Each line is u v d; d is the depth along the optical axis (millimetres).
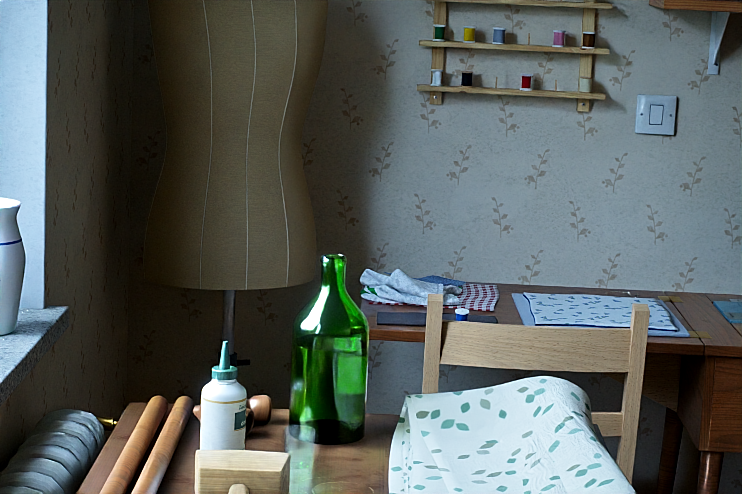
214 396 2138
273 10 3038
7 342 2387
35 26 2531
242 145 3068
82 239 2915
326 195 3430
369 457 2260
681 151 3402
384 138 3407
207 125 3049
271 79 3030
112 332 3292
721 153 3401
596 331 2873
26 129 2560
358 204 3433
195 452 2247
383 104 3395
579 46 3367
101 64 3022
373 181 3423
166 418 2398
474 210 3431
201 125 3052
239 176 3075
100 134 3047
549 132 3399
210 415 2144
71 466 2272
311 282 3464
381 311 3114
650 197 3420
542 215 3430
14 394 2424
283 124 3094
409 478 2145
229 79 3007
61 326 2577
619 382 3491
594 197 3422
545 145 3404
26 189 2577
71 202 2797
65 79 2694
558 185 3419
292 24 3051
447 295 3218
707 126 3392
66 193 2749
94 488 2082
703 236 3433
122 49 3249
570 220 3431
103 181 3104
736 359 2978
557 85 3382
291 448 2284
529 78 3340
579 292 3370
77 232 2865
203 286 3084
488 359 2882
